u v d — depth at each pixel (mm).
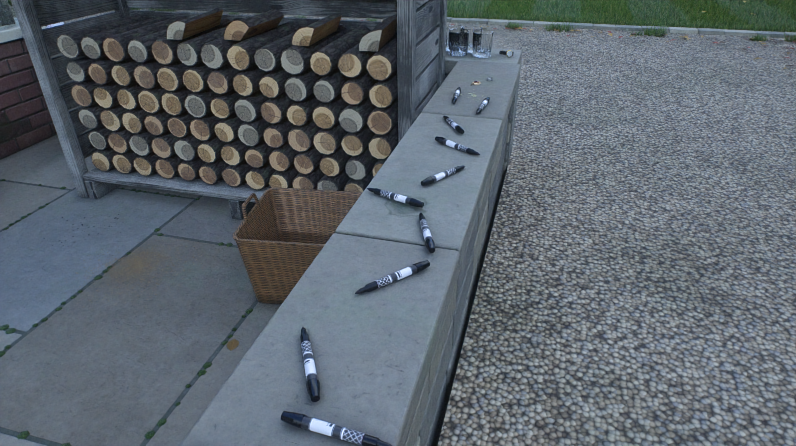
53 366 1529
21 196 2419
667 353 1422
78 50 2102
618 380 1343
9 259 1989
